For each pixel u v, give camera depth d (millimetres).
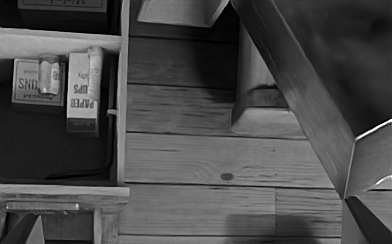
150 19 2212
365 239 110
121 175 1717
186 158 2336
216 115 2391
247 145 2392
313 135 1416
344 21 1065
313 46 1062
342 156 1186
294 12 1088
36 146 2218
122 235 2239
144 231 2256
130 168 2289
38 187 1629
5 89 2234
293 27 1079
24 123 2225
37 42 1806
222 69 2431
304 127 1495
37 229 122
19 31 1749
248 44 2073
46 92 1877
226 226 2317
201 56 2424
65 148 2237
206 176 2338
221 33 2459
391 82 1018
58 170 2217
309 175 2419
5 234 2085
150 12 2215
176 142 2341
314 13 1080
